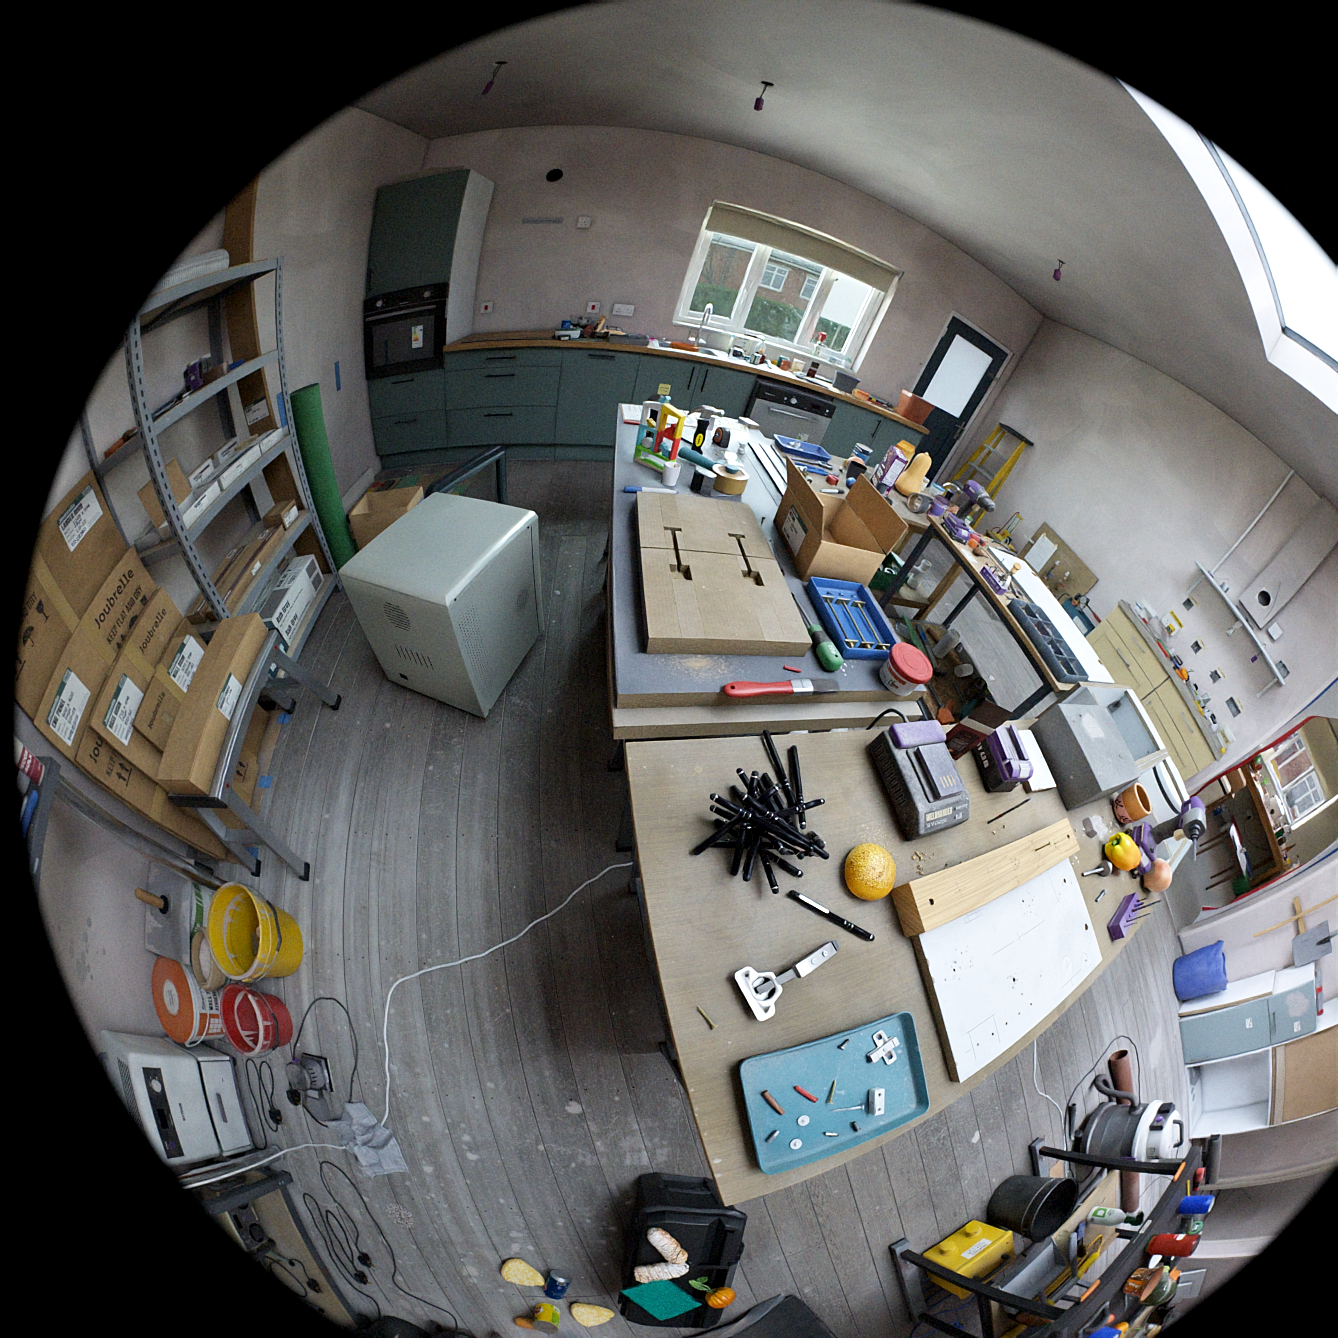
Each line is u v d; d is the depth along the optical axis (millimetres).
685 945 399
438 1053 670
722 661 673
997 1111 935
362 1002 645
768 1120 302
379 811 972
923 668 736
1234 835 2037
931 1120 900
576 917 1048
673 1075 864
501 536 1008
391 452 1780
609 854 1186
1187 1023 1220
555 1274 305
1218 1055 873
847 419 2596
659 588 673
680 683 623
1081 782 683
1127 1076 966
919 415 2624
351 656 1189
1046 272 1207
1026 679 2596
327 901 748
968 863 513
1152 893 672
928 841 568
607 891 1121
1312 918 683
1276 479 839
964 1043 383
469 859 1022
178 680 410
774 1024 373
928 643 1880
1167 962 1553
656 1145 718
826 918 461
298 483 1032
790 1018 381
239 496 637
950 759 603
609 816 1253
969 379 2774
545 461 2366
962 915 464
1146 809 722
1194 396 1179
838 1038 375
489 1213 403
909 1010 415
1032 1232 443
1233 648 1467
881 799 585
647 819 468
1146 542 1987
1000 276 1721
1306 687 945
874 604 864
